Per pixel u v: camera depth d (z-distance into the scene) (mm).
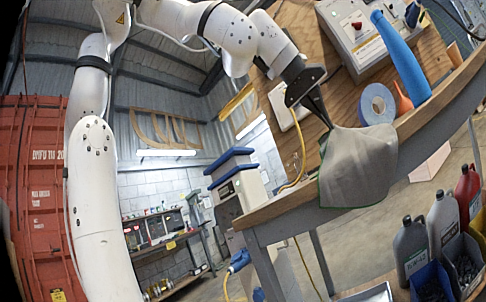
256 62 335
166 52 4128
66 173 108
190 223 3457
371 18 320
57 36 1075
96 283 97
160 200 3030
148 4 235
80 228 106
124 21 236
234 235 828
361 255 1231
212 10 234
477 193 212
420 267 392
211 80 5588
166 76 4662
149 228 2466
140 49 3440
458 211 300
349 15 601
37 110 478
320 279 1304
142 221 2397
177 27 272
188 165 3977
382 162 230
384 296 493
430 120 206
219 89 5572
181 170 3815
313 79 330
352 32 603
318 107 366
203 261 3317
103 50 193
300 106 845
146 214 2512
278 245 828
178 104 4755
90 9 1570
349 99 753
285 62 322
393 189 1966
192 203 3510
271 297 397
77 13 1299
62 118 867
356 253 1318
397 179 253
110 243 136
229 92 5291
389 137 229
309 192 331
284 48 314
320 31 815
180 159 3952
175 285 2229
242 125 4814
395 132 232
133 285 146
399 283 467
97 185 143
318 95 348
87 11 1520
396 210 1423
